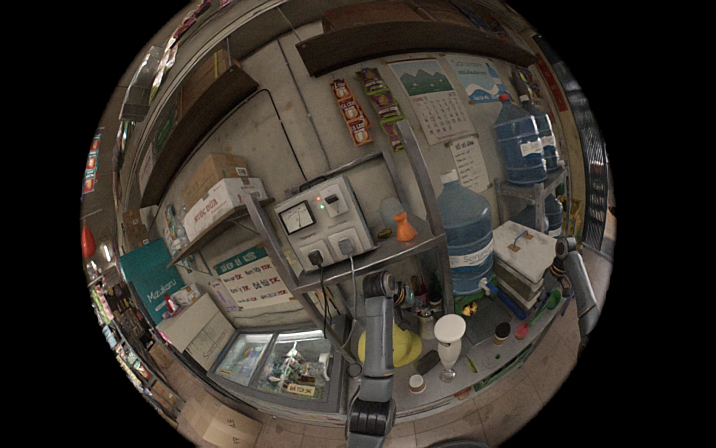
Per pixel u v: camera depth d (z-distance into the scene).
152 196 0.656
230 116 0.633
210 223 0.487
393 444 0.290
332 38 0.356
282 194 0.731
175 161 0.634
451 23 0.229
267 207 0.751
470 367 0.303
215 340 0.737
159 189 0.689
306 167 0.696
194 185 0.484
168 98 0.351
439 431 0.267
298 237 0.480
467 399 0.375
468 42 0.334
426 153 0.650
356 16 0.293
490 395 0.311
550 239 0.285
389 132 0.586
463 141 0.613
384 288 0.323
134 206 0.732
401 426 0.434
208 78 0.368
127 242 0.455
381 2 0.242
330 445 0.352
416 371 0.412
